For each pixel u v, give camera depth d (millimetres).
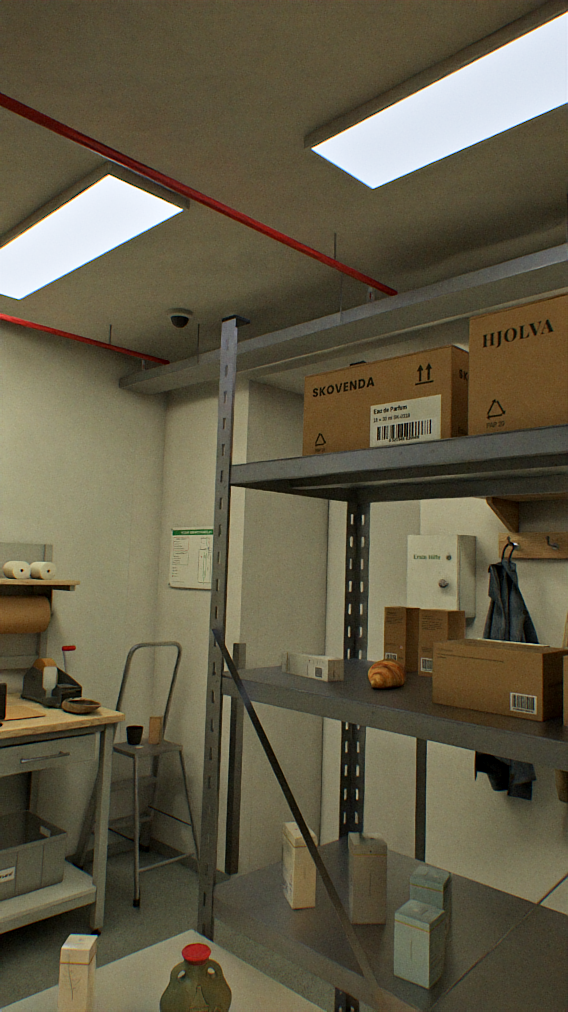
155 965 1134
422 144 1901
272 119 1867
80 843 3587
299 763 3804
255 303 3164
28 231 2475
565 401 937
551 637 2435
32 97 1810
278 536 3763
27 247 2602
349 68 1669
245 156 2039
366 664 1492
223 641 1286
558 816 2367
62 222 2402
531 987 1001
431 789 2711
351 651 1593
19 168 2139
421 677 1329
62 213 2340
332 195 2235
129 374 3987
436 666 1070
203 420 3899
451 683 1051
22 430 3534
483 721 944
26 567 3249
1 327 3480
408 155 1953
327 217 2375
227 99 1794
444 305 2578
